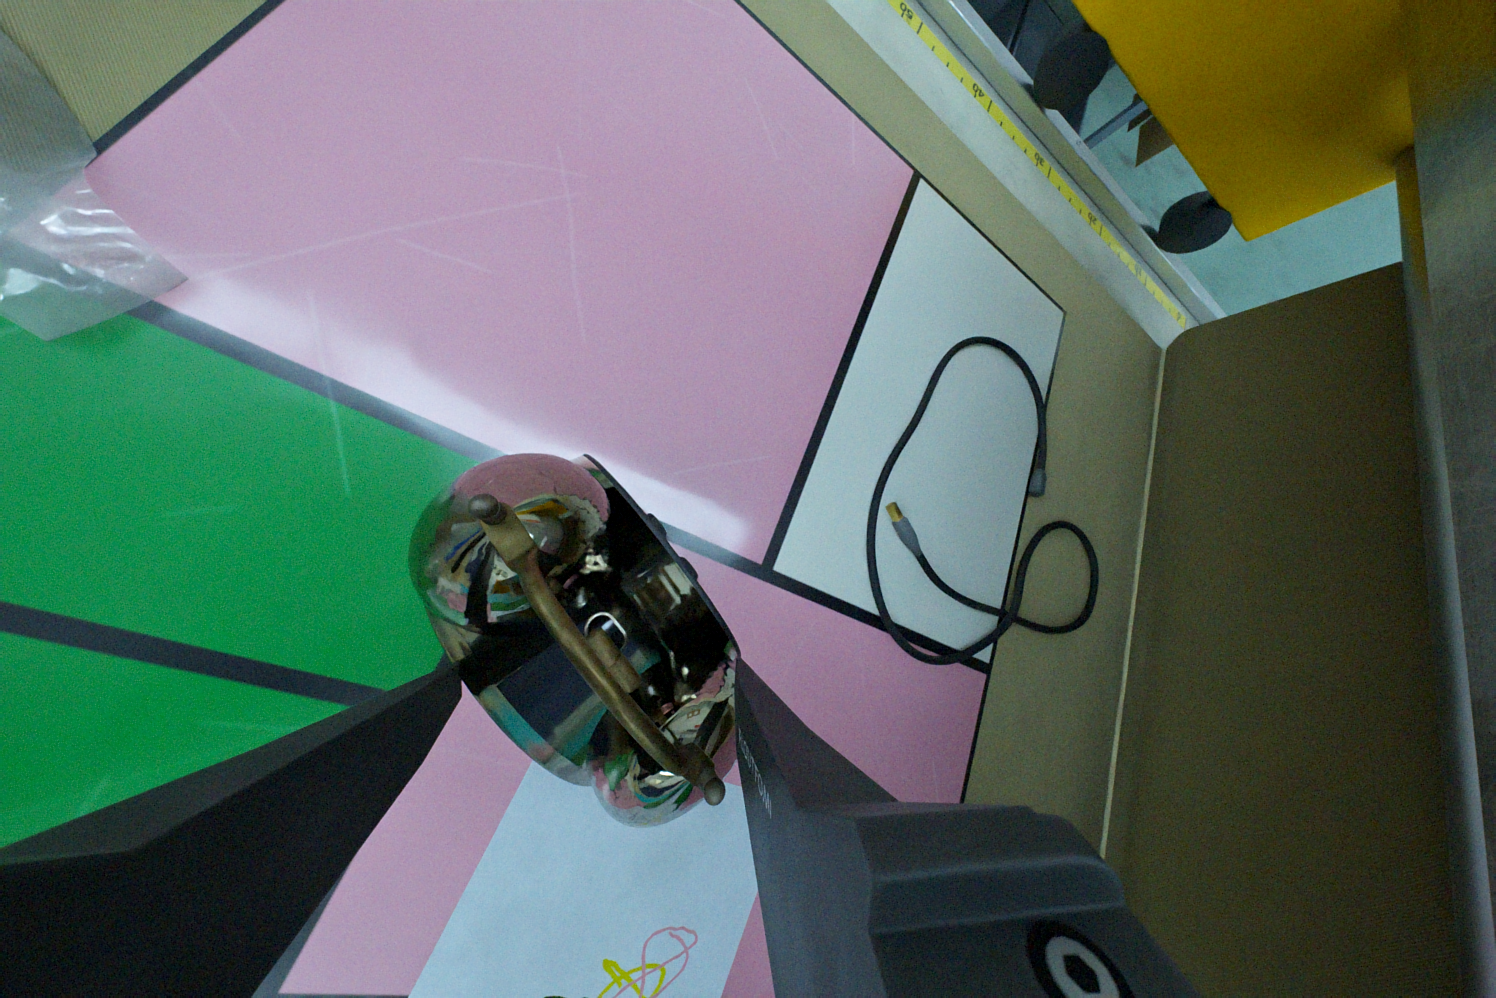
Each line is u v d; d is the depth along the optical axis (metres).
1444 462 0.267
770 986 0.229
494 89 0.221
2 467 0.142
